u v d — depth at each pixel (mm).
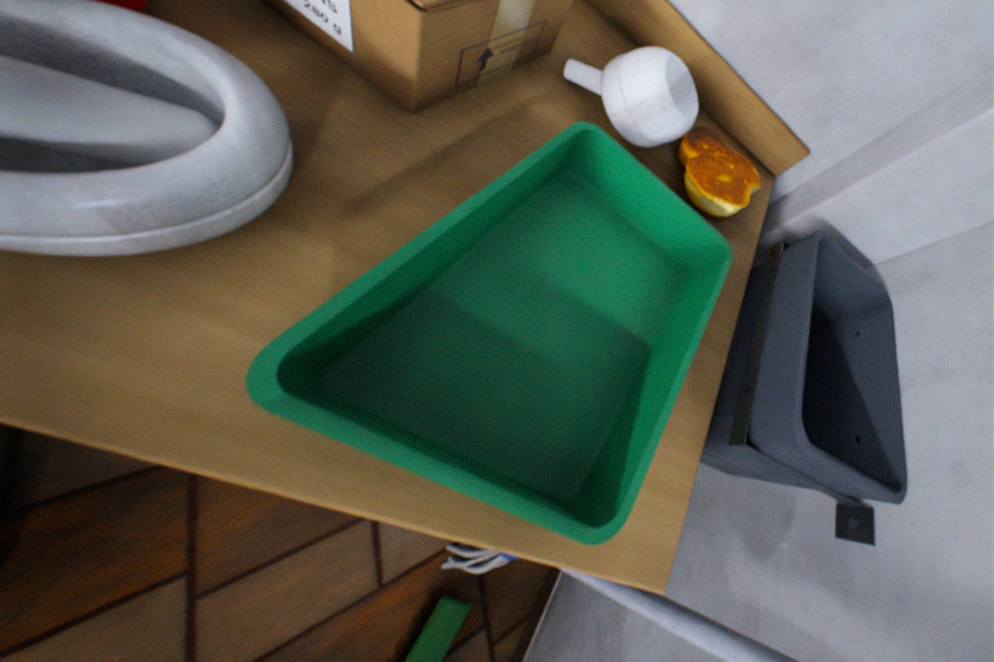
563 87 438
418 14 241
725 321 458
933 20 474
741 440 371
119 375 178
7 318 165
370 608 678
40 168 173
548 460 275
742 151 653
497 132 358
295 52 277
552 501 256
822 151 655
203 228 187
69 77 156
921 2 463
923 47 499
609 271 374
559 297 330
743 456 421
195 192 169
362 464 217
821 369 595
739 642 361
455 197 310
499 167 346
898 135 560
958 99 502
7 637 482
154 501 584
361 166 275
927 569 366
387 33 259
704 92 598
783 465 388
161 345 189
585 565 267
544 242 341
